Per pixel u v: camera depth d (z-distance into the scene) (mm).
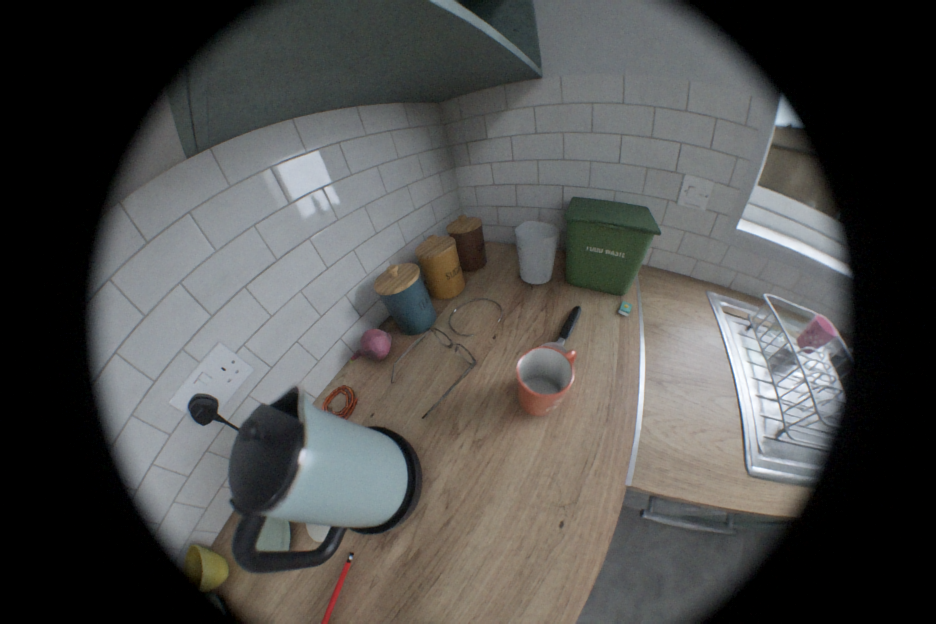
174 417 144
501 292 549
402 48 140
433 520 227
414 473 265
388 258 513
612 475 223
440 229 659
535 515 213
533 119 409
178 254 140
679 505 296
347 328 456
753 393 208
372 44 115
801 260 190
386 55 146
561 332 408
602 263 423
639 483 203
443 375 405
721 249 351
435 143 514
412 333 488
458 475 272
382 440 258
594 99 306
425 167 518
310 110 215
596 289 484
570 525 193
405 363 442
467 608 133
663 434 237
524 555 177
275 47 59
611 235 365
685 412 245
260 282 266
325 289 385
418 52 159
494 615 123
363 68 159
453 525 220
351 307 454
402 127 404
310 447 138
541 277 565
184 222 136
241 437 109
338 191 344
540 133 430
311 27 59
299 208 290
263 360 292
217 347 211
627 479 212
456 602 140
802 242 205
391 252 516
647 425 255
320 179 303
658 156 320
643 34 146
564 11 175
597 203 425
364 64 150
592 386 328
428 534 213
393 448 265
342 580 148
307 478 122
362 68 158
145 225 88
